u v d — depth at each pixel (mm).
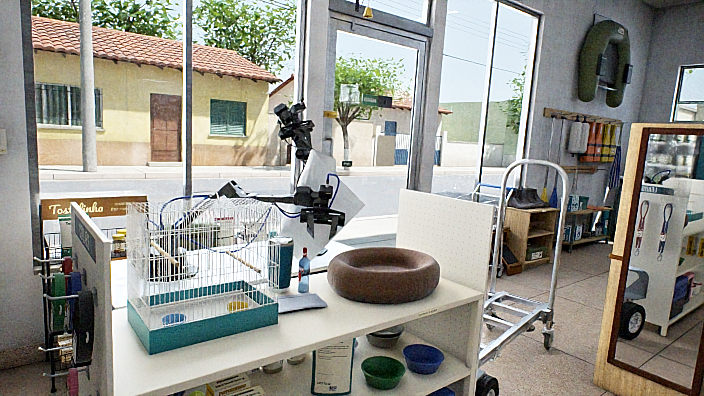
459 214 1672
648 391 2220
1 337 2220
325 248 2060
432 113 3927
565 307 3571
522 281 4185
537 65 4886
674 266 2098
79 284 968
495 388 1980
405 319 1353
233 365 1012
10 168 2140
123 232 2298
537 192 5268
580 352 2799
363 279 1409
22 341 2278
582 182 5964
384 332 1843
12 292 2220
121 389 896
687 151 2038
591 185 6150
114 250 2199
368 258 1697
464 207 1653
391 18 3467
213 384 1150
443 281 1703
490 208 1565
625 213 2264
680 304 2086
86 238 959
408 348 1670
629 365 2267
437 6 3764
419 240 1840
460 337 1696
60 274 965
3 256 2175
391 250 1737
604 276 4512
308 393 1416
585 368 2599
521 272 4464
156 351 1042
